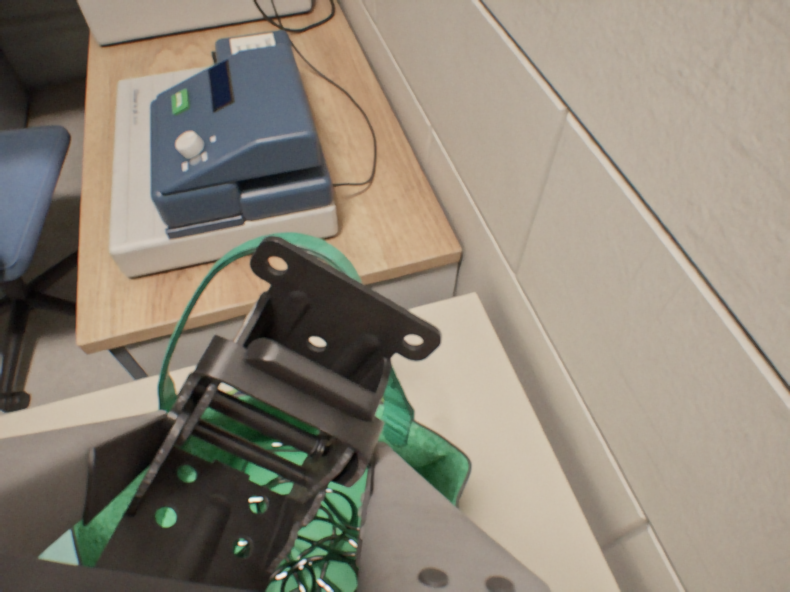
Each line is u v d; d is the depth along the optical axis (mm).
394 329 136
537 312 508
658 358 345
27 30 1876
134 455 137
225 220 593
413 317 133
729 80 242
